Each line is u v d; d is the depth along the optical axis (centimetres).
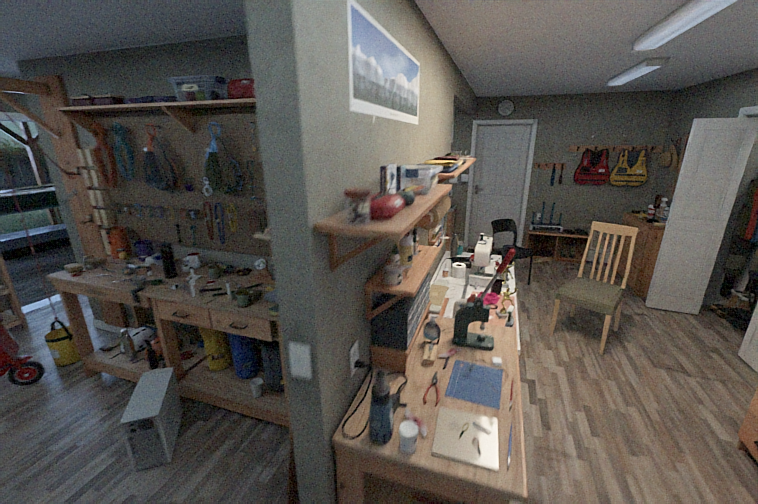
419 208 109.1
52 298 413.1
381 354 143.7
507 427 115.9
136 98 228.1
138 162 261.7
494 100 523.7
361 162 116.8
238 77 216.6
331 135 94.5
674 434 221.9
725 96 351.6
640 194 500.0
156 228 276.8
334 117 95.2
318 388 103.7
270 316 188.7
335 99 94.7
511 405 125.4
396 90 145.2
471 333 167.6
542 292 426.1
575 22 189.4
